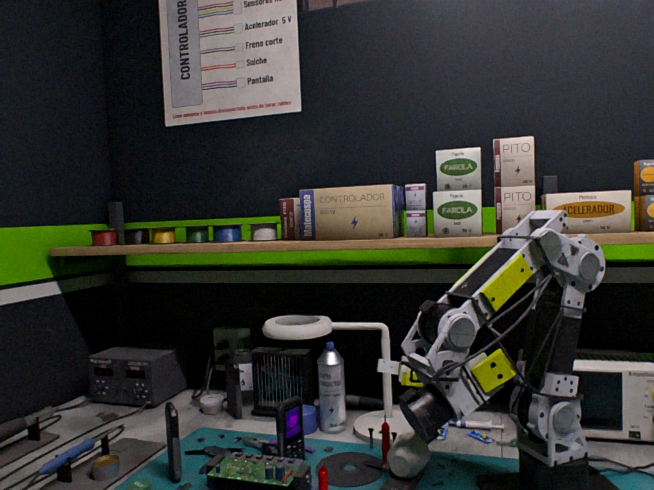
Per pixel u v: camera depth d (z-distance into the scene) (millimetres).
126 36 1454
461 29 1171
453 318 658
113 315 1501
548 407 729
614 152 1090
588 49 1092
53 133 1309
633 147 1078
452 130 1192
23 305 1213
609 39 1079
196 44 1384
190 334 1450
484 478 826
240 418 1157
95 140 1449
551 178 1091
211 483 834
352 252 1285
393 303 1261
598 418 956
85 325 1397
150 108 1444
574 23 1097
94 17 1454
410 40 1208
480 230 955
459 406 671
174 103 1417
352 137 1267
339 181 1285
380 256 1264
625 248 1094
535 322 774
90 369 1285
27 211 1230
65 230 1339
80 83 1400
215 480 835
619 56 1075
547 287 792
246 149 1359
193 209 1421
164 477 895
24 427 1021
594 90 1094
